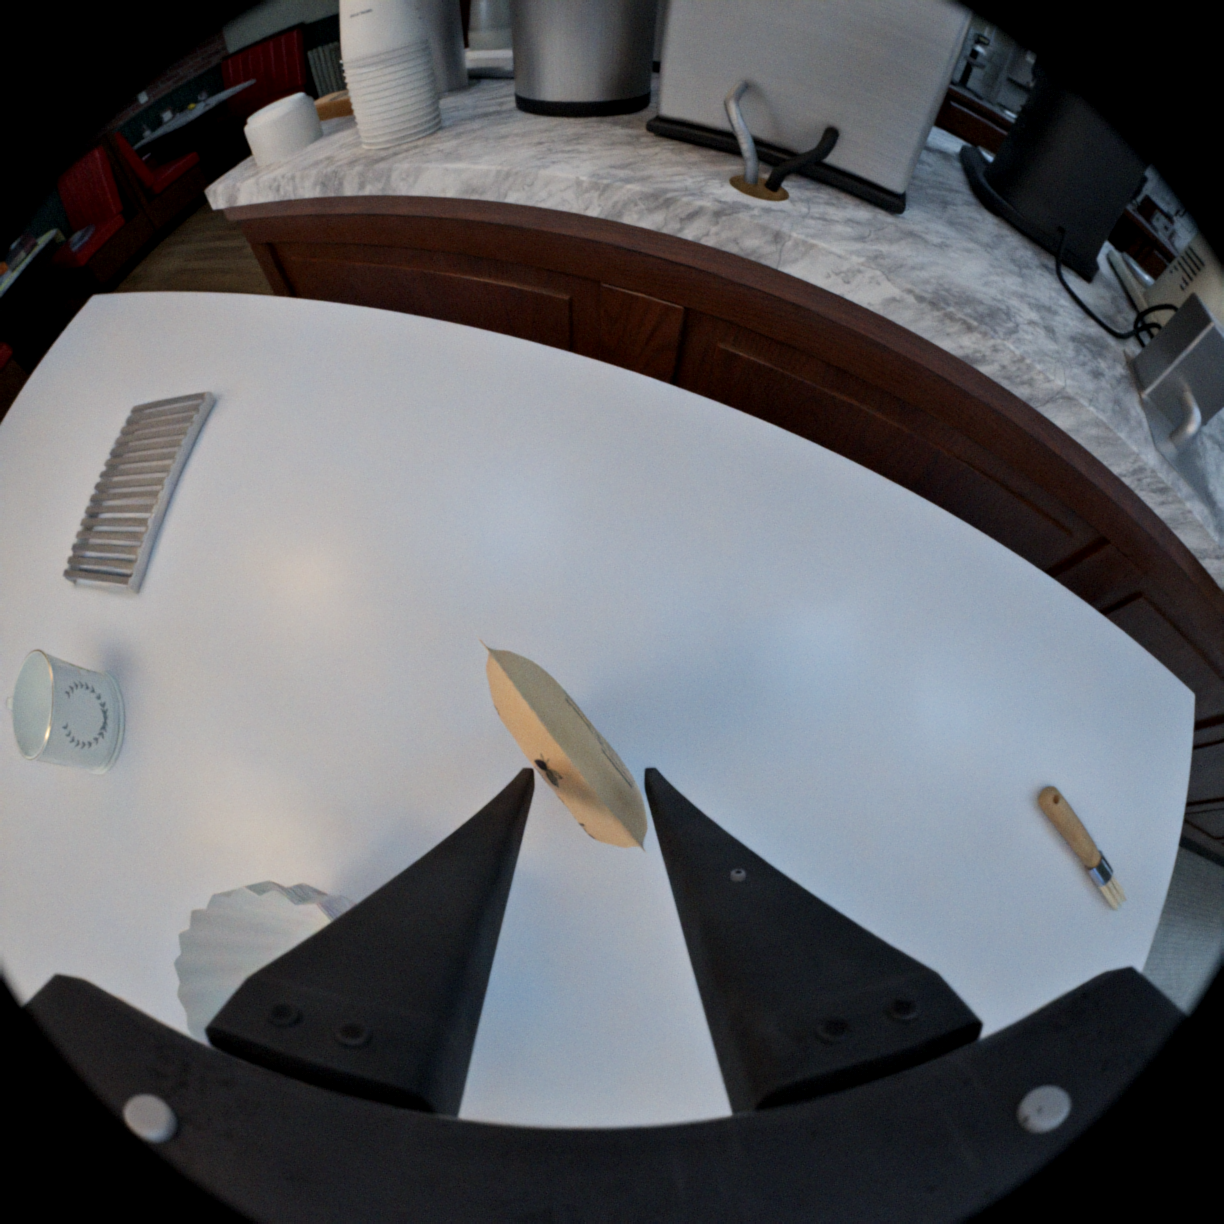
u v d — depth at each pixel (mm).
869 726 319
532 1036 253
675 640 333
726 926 70
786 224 290
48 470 376
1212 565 260
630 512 359
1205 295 209
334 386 393
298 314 428
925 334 307
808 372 434
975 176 358
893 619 342
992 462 403
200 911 180
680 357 490
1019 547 468
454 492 361
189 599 331
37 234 1138
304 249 488
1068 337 289
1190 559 284
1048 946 260
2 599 321
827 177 307
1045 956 257
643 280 402
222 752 298
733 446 379
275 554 344
